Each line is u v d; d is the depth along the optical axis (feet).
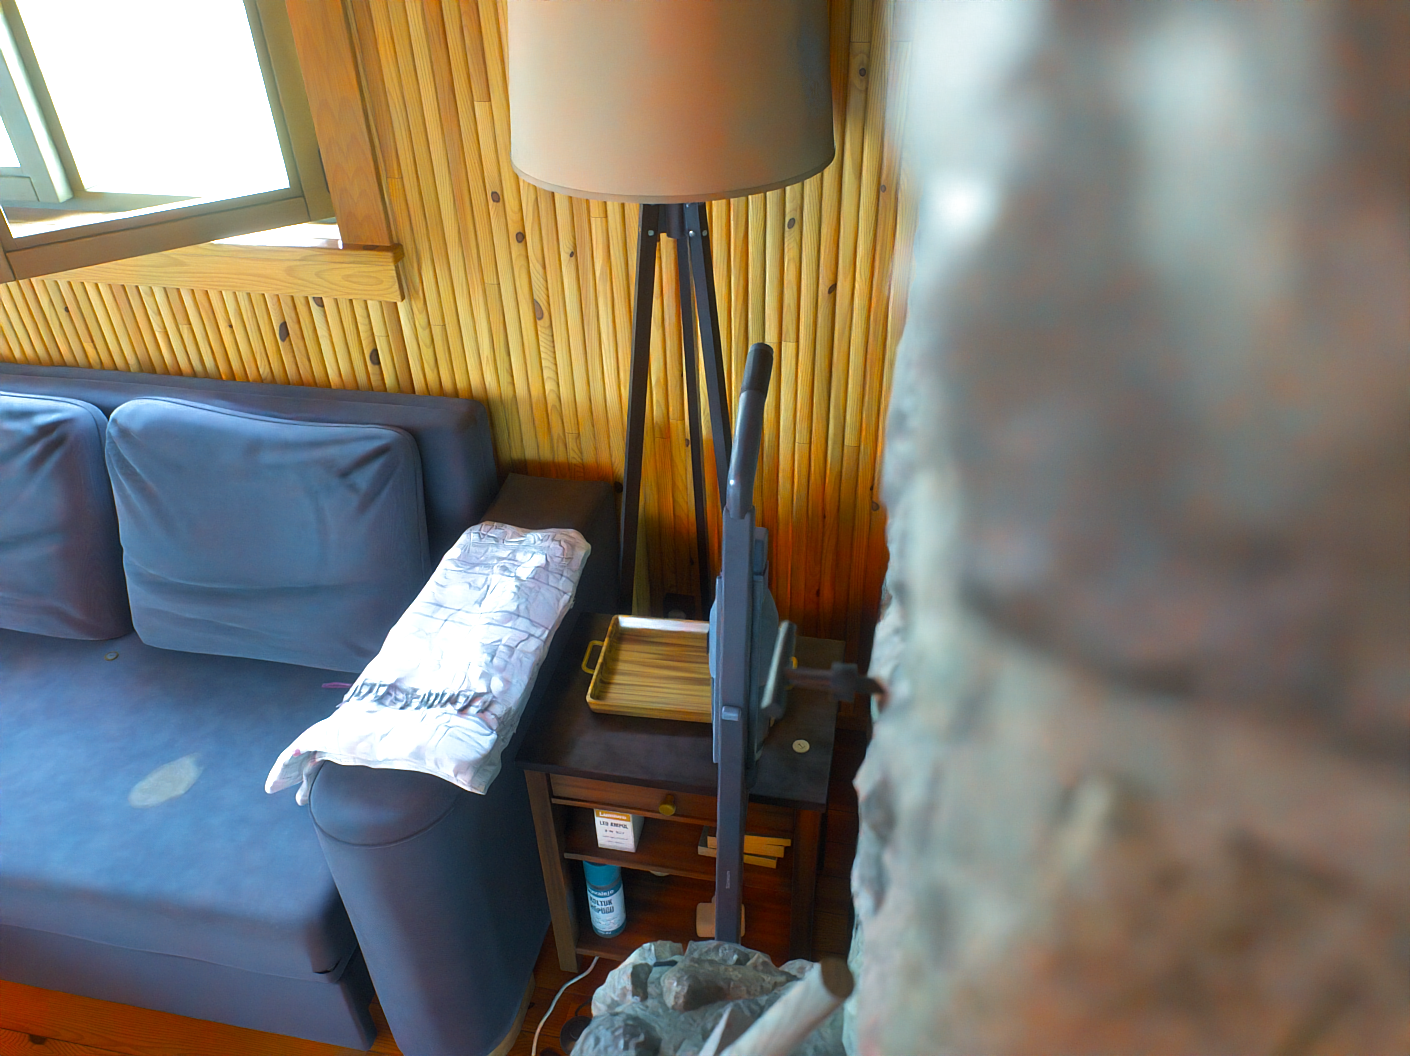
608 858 5.769
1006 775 0.664
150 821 5.725
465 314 6.588
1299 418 0.284
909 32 0.406
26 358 7.526
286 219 6.352
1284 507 0.319
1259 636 0.405
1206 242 0.281
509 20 4.405
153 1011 6.253
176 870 5.448
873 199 5.670
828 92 4.577
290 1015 5.804
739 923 5.056
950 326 0.397
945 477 0.475
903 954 0.859
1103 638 0.438
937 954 0.795
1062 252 0.353
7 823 5.726
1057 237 0.351
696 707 5.509
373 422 6.443
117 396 6.779
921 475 0.953
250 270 6.637
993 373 0.403
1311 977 0.524
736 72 4.103
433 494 6.618
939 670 0.808
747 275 6.084
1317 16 0.241
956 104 0.364
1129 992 0.549
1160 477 0.372
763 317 6.210
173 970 5.759
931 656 0.826
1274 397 0.283
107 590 6.833
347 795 4.724
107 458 6.430
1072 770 0.563
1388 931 0.479
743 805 4.720
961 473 0.455
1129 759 0.524
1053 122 0.326
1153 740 0.502
